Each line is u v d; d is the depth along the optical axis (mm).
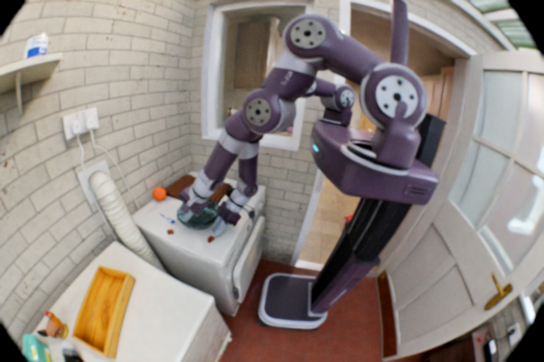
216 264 557
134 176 687
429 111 1432
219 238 644
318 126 461
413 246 880
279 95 261
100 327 193
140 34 427
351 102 500
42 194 228
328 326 888
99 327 191
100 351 116
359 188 259
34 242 169
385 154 194
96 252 467
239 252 762
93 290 274
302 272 1363
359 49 169
